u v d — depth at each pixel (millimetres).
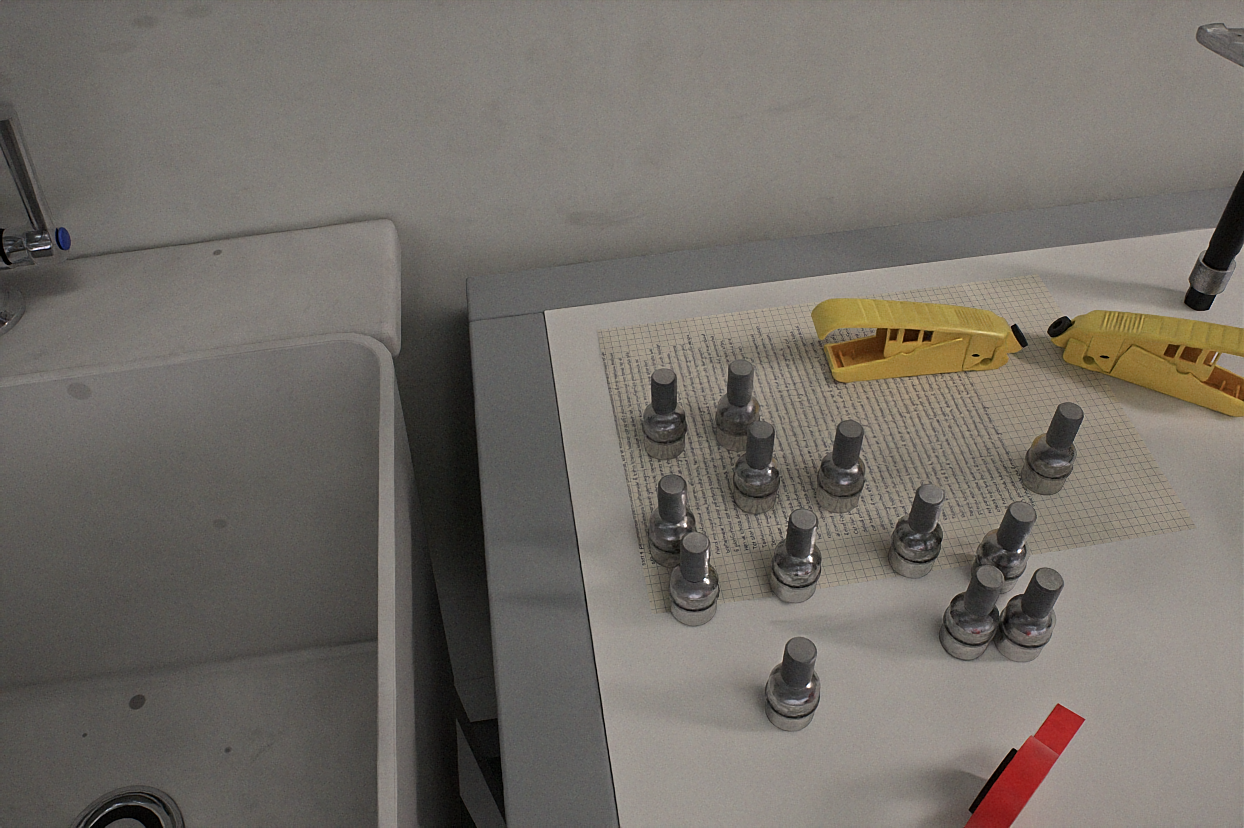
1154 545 534
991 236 707
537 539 551
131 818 723
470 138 654
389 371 583
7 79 576
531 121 651
